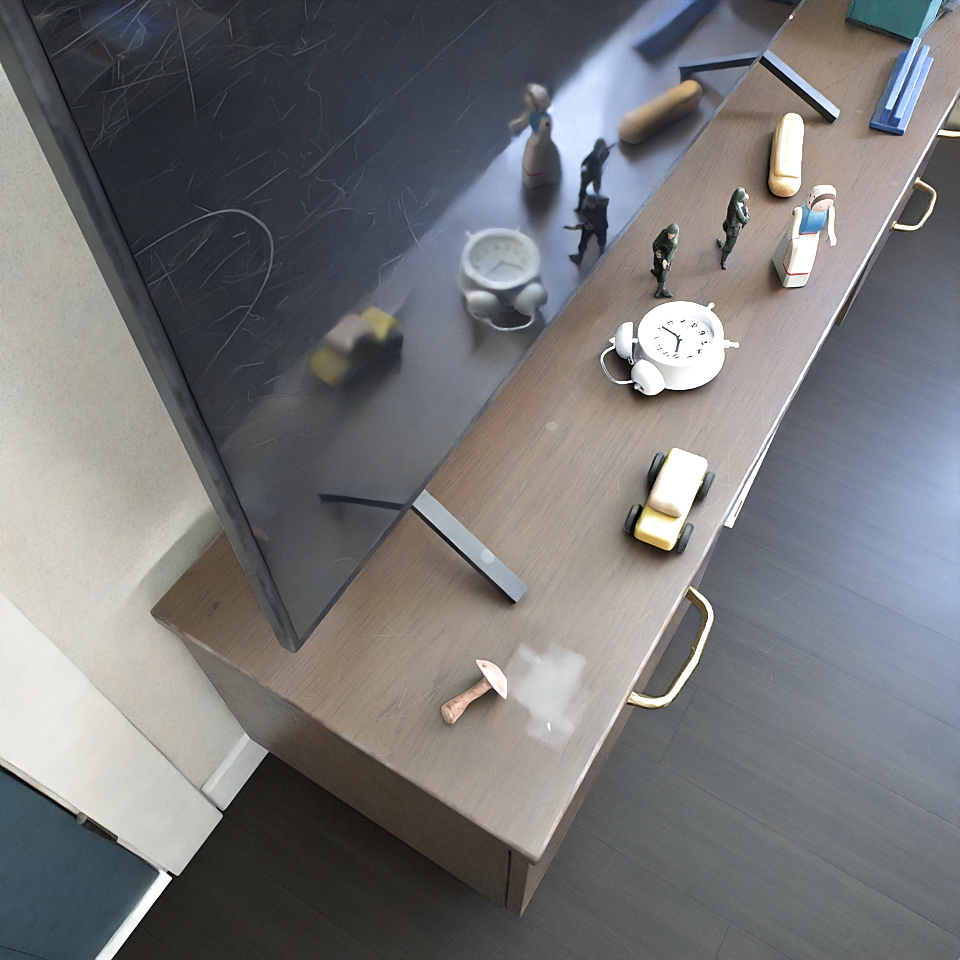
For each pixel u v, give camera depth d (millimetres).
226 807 1172
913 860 1131
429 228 575
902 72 1169
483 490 850
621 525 827
